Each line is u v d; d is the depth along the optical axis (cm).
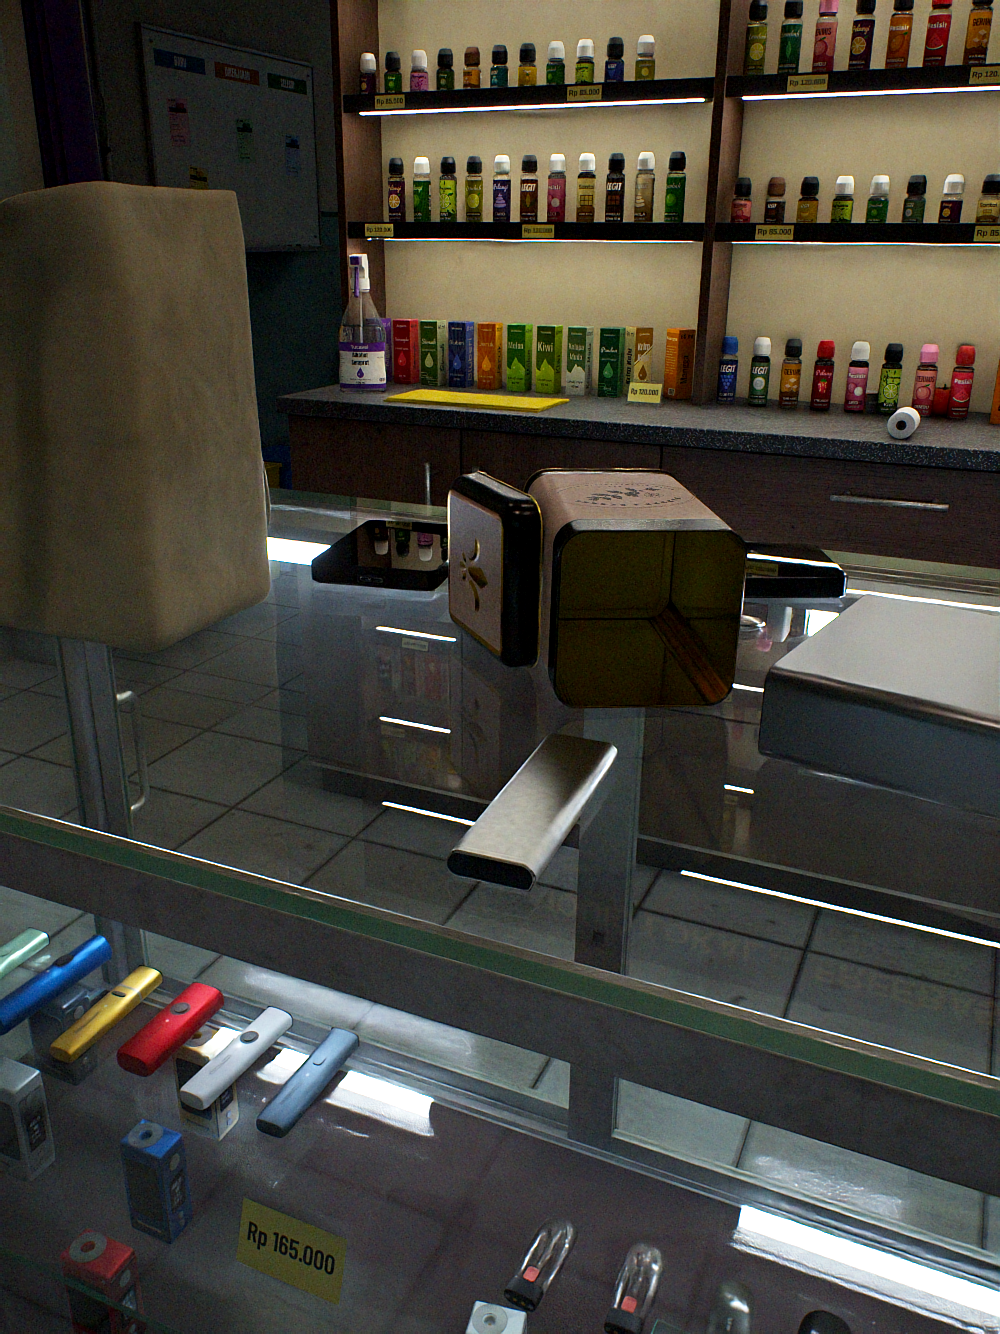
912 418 165.5
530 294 220.1
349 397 206.2
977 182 182.6
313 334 431.6
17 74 267.2
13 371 54.3
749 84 179.1
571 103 191.4
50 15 267.8
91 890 39.3
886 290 193.5
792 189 194.4
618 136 203.5
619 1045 31.7
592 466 187.7
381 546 68.3
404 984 34.4
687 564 56.0
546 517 50.2
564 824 37.8
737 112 189.8
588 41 189.9
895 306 193.8
